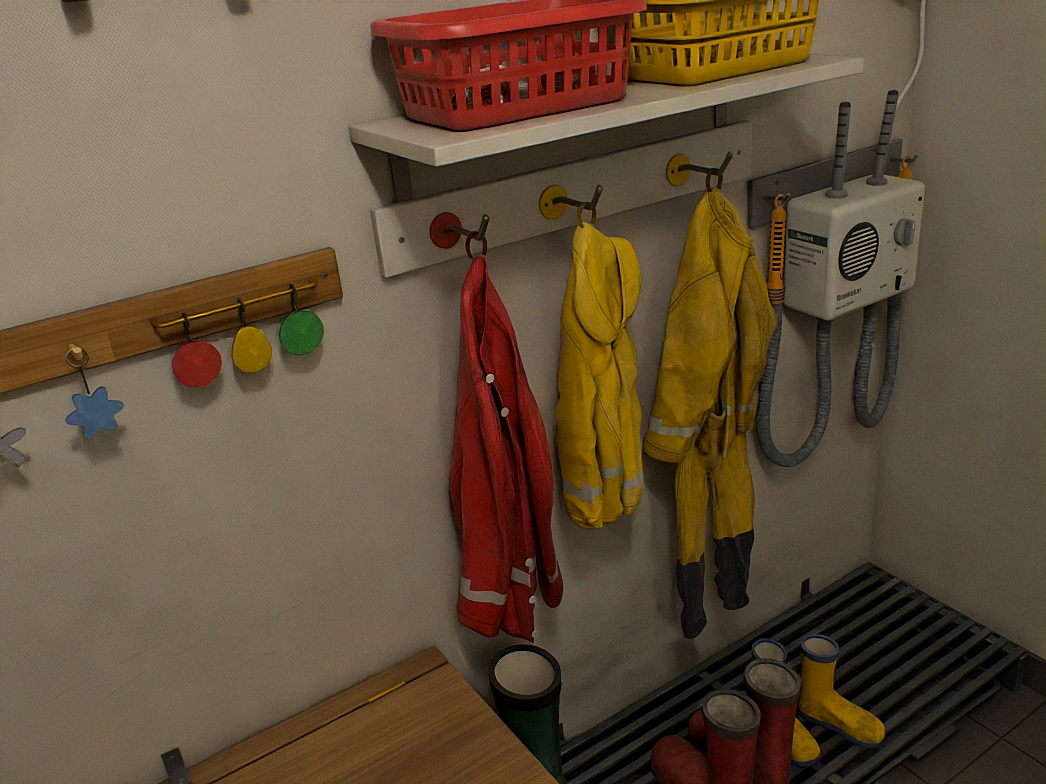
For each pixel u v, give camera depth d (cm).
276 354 118.8
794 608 204.2
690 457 154.9
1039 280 163.8
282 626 132.9
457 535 145.7
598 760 179.9
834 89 160.2
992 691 187.2
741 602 175.1
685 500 156.5
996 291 171.2
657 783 177.1
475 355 120.5
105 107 98.7
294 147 111.3
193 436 116.2
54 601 113.2
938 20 164.2
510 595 140.1
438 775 125.8
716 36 117.1
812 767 167.6
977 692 191.2
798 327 176.1
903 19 164.2
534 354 142.4
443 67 100.0
